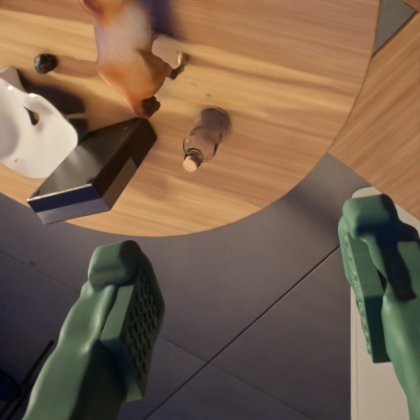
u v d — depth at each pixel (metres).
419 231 1.185
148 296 0.141
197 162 0.461
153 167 0.604
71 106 0.578
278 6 0.453
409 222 1.225
